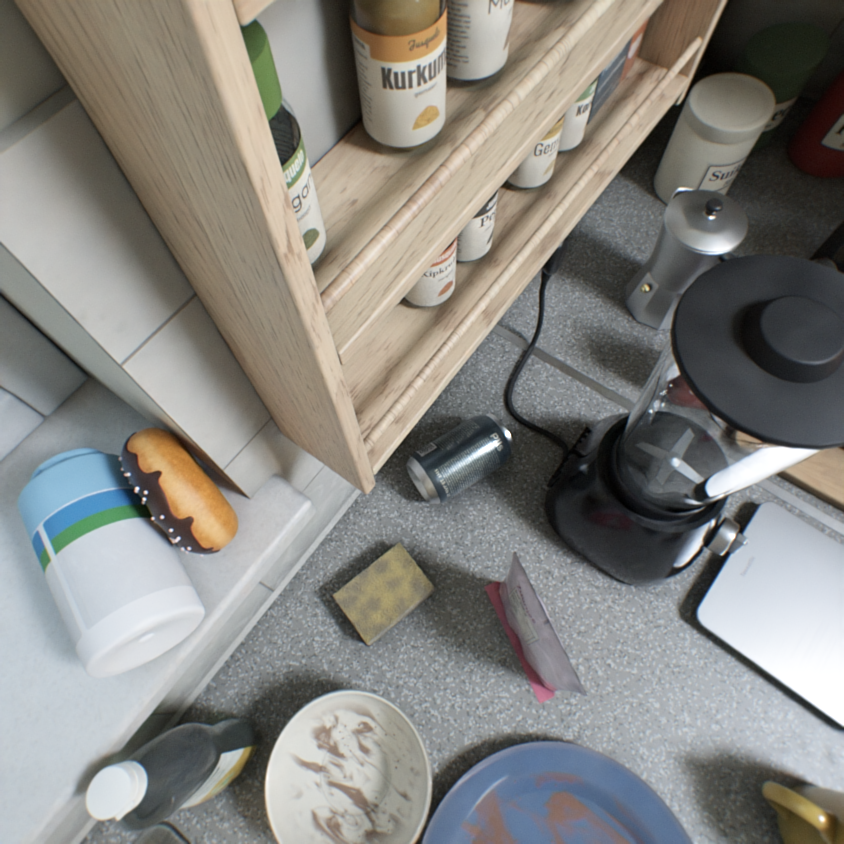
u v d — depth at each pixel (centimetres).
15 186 20.7
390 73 28.0
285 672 64.6
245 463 45.2
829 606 62.9
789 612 62.8
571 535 65.0
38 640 45.7
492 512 70.4
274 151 17.4
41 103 20.8
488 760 58.3
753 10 91.0
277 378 33.7
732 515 69.0
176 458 40.5
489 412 75.6
